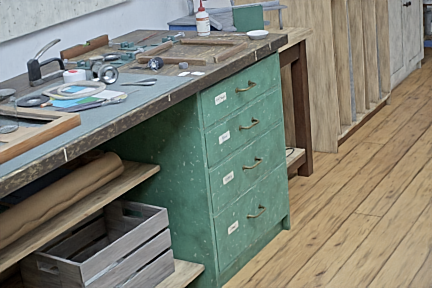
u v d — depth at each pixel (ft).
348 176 13.118
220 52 9.780
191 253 9.797
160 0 12.333
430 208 11.643
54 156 6.792
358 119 14.965
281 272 10.297
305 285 9.912
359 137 14.846
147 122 9.414
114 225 9.909
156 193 9.746
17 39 9.758
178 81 8.598
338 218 11.655
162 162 9.513
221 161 9.524
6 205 8.784
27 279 8.783
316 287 9.837
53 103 8.237
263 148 10.430
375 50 15.454
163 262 9.422
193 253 9.779
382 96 16.213
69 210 8.494
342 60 14.283
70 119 7.300
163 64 9.253
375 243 10.784
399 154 13.834
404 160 13.542
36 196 8.202
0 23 9.319
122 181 9.156
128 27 11.708
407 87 17.640
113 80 8.743
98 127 7.348
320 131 14.177
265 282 10.091
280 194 11.029
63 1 10.243
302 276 10.136
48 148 6.878
